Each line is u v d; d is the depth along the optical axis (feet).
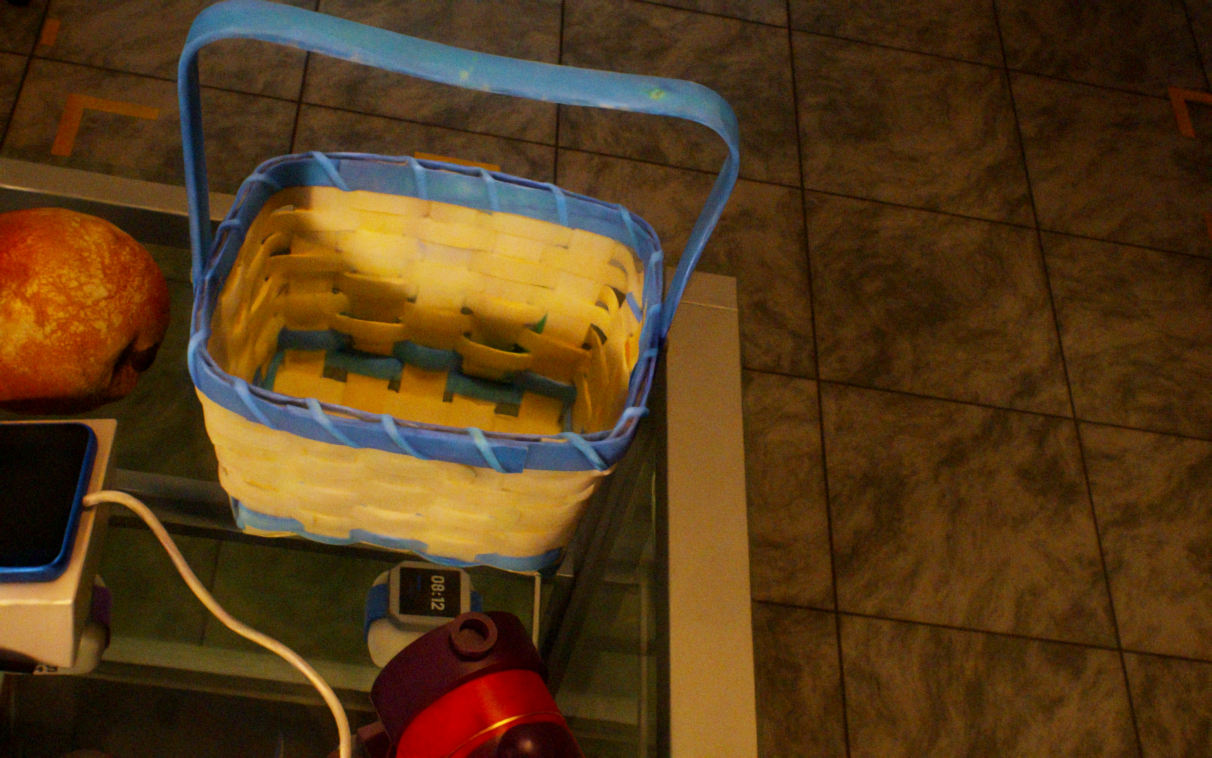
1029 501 7.186
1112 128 8.839
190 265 7.014
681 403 2.956
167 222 2.992
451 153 7.722
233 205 2.483
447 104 7.911
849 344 7.519
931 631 6.677
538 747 2.106
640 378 2.382
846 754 6.265
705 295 3.123
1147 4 9.586
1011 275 8.006
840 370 7.414
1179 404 7.721
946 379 7.513
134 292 2.620
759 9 8.827
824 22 8.874
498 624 2.219
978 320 7.778
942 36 9.012
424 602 3.312
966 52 8.972
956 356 7.611
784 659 6.458
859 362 7.466
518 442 2.271
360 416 2.262
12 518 2.326
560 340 2.738
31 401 2.576
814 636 6.549
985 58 8.974
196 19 2.163
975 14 9.191
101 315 2.571
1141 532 7.212
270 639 2.469
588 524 3.584
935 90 8.725
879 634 6.618
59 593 2.282
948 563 6.898
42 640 2.340
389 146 7.667
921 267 7.912
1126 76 9.137
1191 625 6.965
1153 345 7.919
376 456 2.328
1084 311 7.961
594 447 2.296
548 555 2.538
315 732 4.056
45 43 7.607
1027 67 9.003
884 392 7.390
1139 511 7.281
